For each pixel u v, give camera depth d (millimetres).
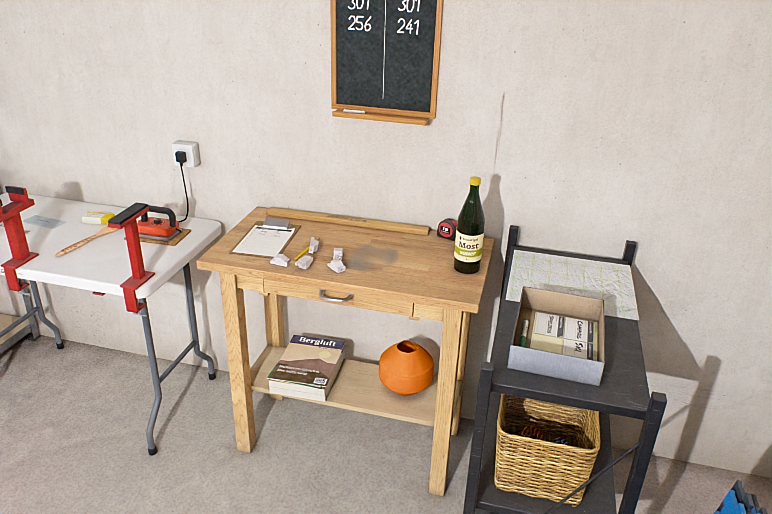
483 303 2399
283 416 2643
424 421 2236
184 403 2697
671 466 2453
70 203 2622
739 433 2364
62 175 2641
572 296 1787
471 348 2501
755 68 1831
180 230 2361
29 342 3048
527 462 1679
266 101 2263
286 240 2186
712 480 2396
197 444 2491
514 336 1685
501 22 1950
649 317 2253
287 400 2730
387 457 2456
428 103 2110
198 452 2454
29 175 2686
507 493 1757
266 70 2212
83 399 2703
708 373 2289
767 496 2335
